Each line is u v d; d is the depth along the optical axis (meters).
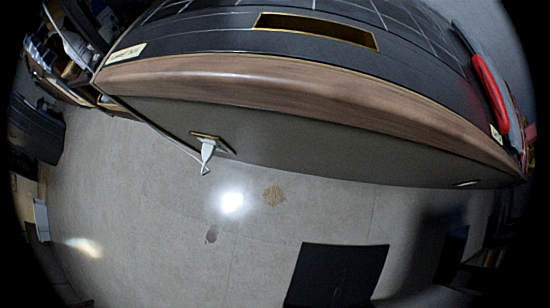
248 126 0.199
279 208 0.492
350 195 0.492
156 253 0.429
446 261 0.300
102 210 0.473
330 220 0.470
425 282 0.297
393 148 0.165
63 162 0.569
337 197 0.493
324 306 0.346
